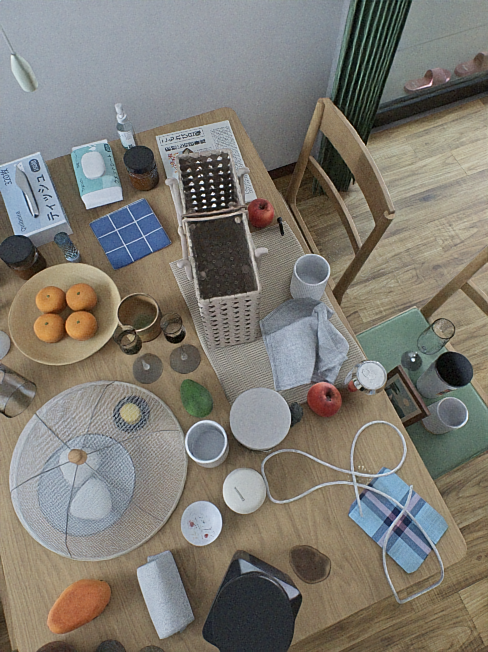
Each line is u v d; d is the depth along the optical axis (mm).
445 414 1166
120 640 785
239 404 784
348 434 917
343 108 1576
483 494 1528
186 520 836
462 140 2113
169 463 896
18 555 835
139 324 997
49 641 785
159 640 785
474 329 1754
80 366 972
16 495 869
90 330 960
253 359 975
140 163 1075
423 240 1907
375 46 1354
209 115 1243
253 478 831
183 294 1033
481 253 1076
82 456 772
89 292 987
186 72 1404
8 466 895
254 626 597
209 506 843
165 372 967
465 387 1221
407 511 854
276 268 1059
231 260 1065
